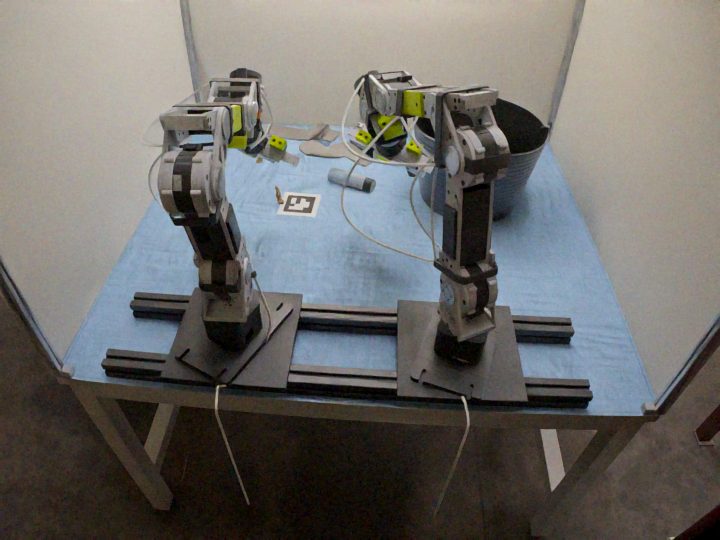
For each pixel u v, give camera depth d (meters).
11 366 1.763
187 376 0.882
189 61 1.509
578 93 1.371
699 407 1.681
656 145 0.952
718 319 0.715
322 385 0.888
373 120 0.949
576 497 1.162
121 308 1.057
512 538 1.373
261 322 0.948
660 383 0.897
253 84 0.856
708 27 0.759
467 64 1.485
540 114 1.575
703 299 0.783
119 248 1.173
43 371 1.755
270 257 1.184
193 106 0.686
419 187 1.354
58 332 0.935
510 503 1.451
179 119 0.624
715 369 1.804
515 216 1.318
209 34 1.467
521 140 1.320
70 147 0.935
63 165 0.917
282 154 1.035
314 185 1.403
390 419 0.948
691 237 0.826
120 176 1.152
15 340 1.854
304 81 1.559
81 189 0.989
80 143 0.969
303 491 1.476
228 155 1.518
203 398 0.926
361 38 1.454
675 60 0.872
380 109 0.889
